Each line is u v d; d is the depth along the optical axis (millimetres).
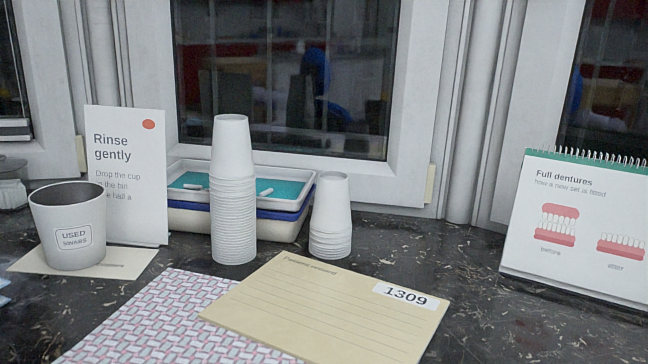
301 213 950
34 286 783
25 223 989
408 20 952
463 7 943
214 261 881
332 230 885
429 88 985
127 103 1128
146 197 906
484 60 954
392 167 1061
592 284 805
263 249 930
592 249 801
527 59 903
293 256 892
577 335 725
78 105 1121
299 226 986
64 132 1115
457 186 1051
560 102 908
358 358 645
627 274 781
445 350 680
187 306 748
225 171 813
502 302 798
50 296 759
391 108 1034
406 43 967
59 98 1088
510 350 686
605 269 795
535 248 841
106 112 876
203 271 847
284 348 657
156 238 924
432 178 1045
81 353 641
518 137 949
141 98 1096
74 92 1110
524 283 856
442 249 962
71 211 782
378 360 643
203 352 653
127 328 693
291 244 954
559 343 705
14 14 1031
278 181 1067
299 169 1078
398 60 993
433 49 958
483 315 762
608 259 792
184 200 948
